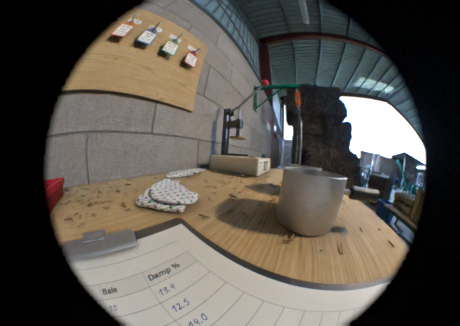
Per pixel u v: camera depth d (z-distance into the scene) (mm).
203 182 298
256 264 65
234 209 161
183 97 375
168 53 204
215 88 556
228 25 703
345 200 174
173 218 116
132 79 162
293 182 108
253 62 1610
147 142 302
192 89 402
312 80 3852
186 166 486
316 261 55
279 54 2601
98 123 122
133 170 267
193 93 414
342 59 1353
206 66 440
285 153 8193
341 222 100
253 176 435
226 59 565
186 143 466
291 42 1782
